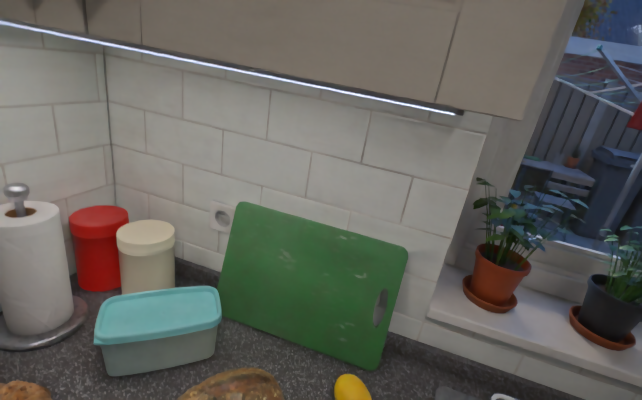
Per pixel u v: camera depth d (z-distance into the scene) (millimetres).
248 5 259
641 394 627
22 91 604
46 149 668
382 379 669
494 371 685
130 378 583
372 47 244
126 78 731
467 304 706
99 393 551
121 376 584
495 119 711
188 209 799
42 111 643
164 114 734
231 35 271
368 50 245
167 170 779
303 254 703
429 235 646
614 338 650
